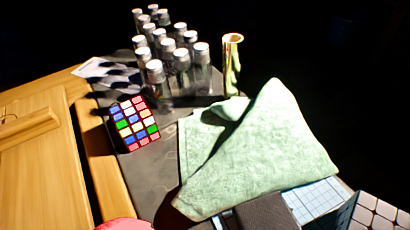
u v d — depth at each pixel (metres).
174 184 0.310
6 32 2.130
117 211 0.290
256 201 0.264
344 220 0.218
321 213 0.264
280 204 0.258
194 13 2.002
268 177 0.261
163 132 0.377
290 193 0.284
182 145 0.349
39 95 0.456
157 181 0.315
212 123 0.366
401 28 0.911
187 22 1.880
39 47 1.524
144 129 0.337
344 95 1.133
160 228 0.271
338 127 0.996
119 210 0.291
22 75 1.533
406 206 0.737
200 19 1.900
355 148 0.915
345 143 0.935
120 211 0.290
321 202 0.273
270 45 1.355
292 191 0.286
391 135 0.941
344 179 0.827
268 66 1.355
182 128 0.374
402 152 0.880
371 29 1.370
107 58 0.562
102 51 1.660
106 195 0.307
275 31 1.294
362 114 1.036
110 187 0.315
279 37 1.347
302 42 1.472
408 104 1.055
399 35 0.928
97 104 0.452
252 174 0.262
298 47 1.478
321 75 1.258
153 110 0.416
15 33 2.085
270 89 0.351
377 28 1.337
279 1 1.163
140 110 0.335
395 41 0.951
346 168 0.857
